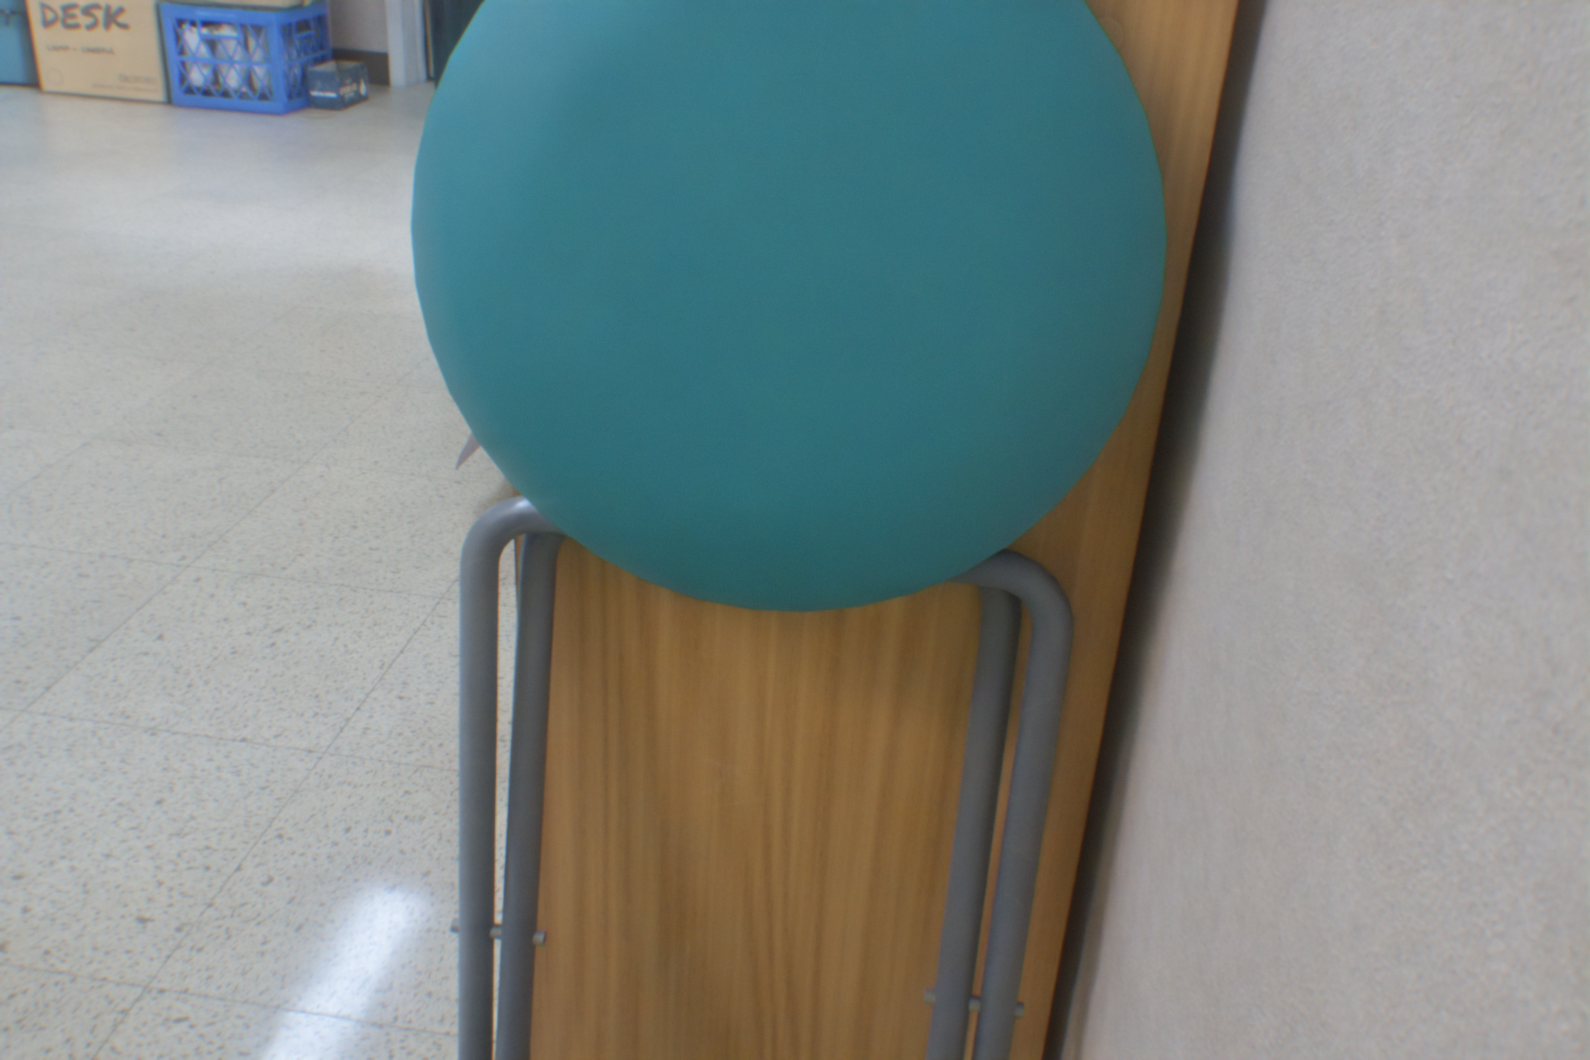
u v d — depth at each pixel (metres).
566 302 0.596
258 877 1.184
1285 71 0.517
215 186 3.219
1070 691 0.710
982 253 0.566
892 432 0.593
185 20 3.976
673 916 0.810
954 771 0.740
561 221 0.586
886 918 0.788
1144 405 0.641
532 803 0.724
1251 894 0.427
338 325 2.425
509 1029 0.751
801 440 0.600
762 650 0.726
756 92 0.559
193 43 3.912
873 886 0.780
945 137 0.554
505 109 0.577
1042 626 0.648
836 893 0.786
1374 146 0.388
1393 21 0.384
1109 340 0.573
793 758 0.752
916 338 0.580
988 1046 0.720
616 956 0.830
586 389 0.606
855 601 0.629
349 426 2.040
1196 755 0.534
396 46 4.397
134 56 3.955
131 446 1.937
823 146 0.562
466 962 0.749
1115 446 0.651
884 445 0.596
